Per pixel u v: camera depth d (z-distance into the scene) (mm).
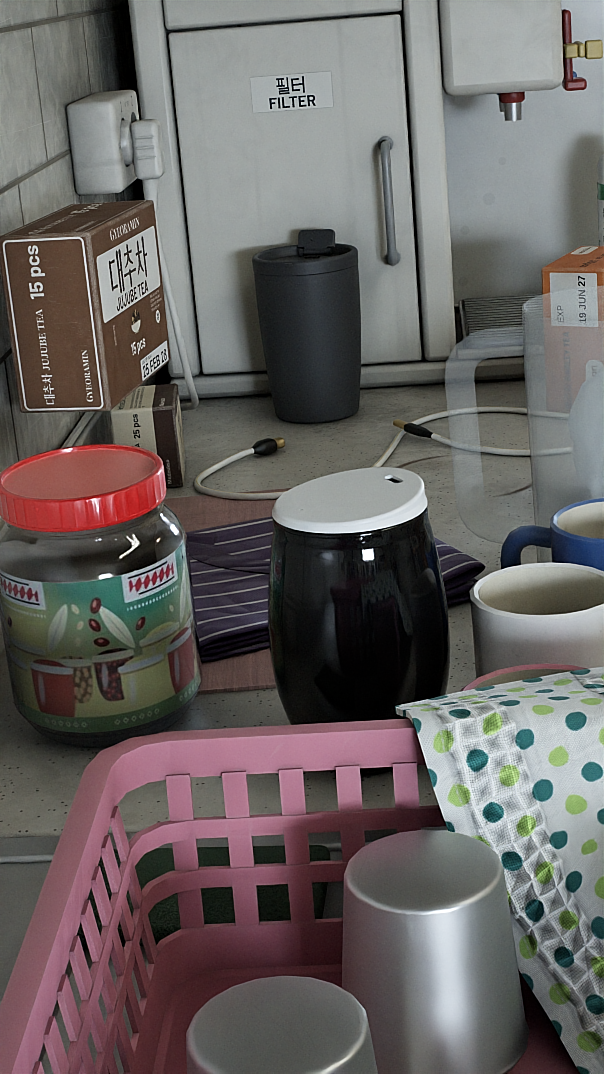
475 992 569
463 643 953
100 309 1000
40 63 1220
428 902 561
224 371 1522
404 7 1408
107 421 1348
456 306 1699
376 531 756
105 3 1491
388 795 788
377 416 1432
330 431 1399
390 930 564
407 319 1496
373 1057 503
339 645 766
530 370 1505
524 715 630
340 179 1458
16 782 832
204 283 1496
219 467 1314
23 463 870
